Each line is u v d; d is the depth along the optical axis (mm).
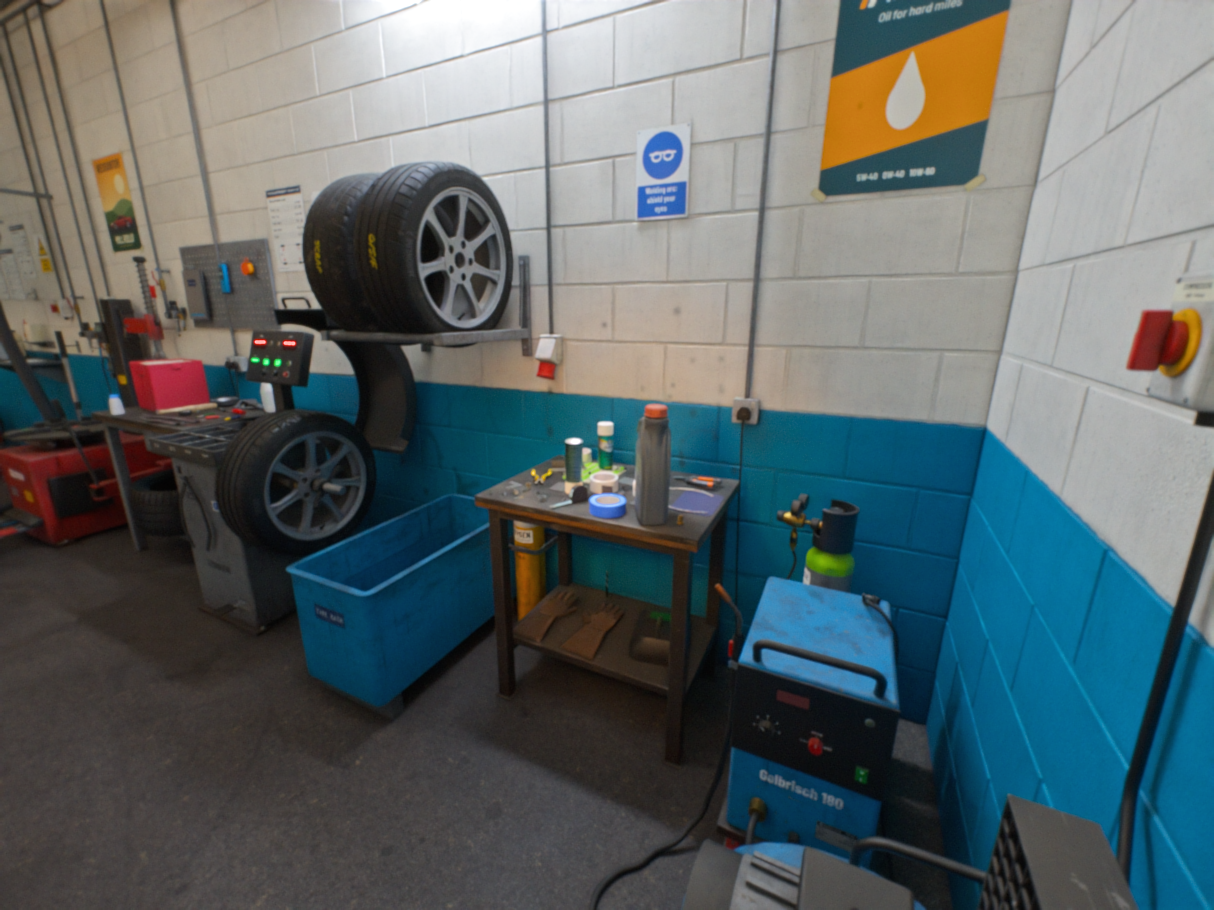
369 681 1822
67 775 1692
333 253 1763
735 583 1986
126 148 3307
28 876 1390
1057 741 872
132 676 2148
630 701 2002
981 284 1507
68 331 4312
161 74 2975
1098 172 1008
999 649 1209
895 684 1161
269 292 3001
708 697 2021
